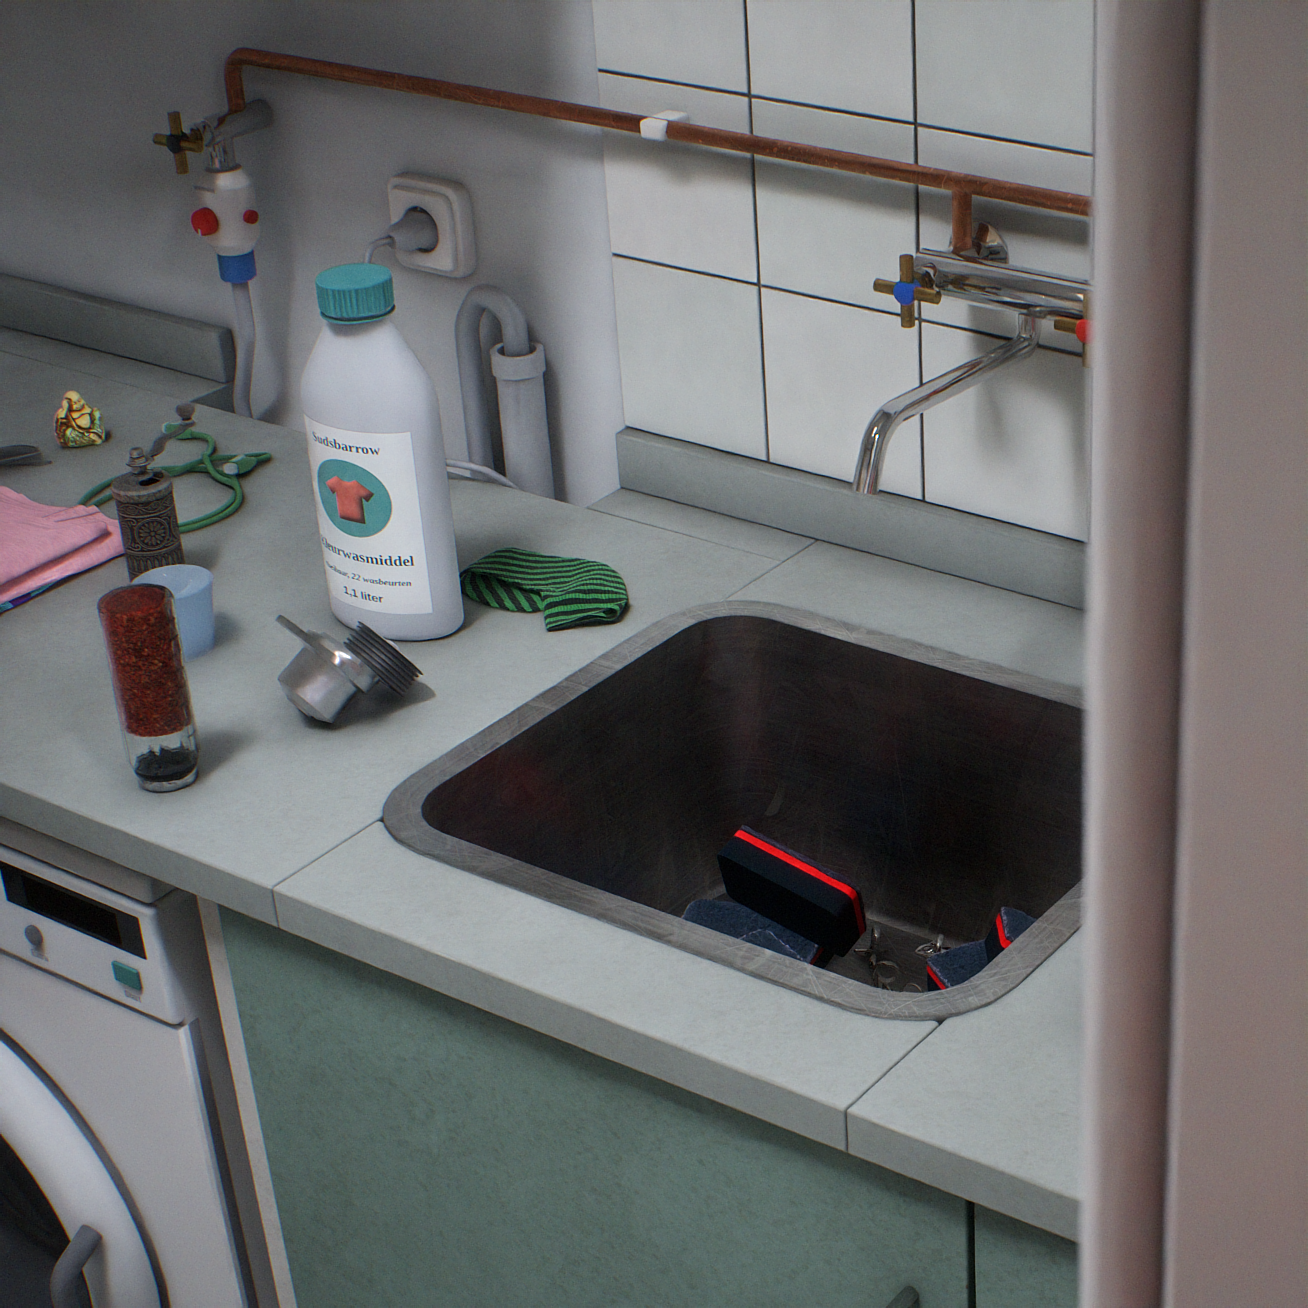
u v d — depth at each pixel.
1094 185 0.380
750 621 2.025
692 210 2.069
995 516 2.052
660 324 2.140
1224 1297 0.465
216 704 1.906
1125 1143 0.463
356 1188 1.827
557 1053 1.636
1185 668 0.408
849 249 2.007
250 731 1.872
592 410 2.234
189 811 1.777
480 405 2.255
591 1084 1.632
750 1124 1.569
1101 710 0.421
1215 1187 0.454
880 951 2.034
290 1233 1.902
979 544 2.057
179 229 2.402
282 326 2.388
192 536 2.151
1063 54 1.833
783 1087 1.520
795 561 2.109
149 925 1.830
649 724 1.994
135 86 2.346
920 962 2.032
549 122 2.113
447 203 2.186
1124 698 0.417
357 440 1.903
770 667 2.037
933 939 2.059
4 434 2.339
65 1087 2.004
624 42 2.027
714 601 2.048
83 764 1.831
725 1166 1.600
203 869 1.727
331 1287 1.906
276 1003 1.775
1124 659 0.413
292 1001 1.763
